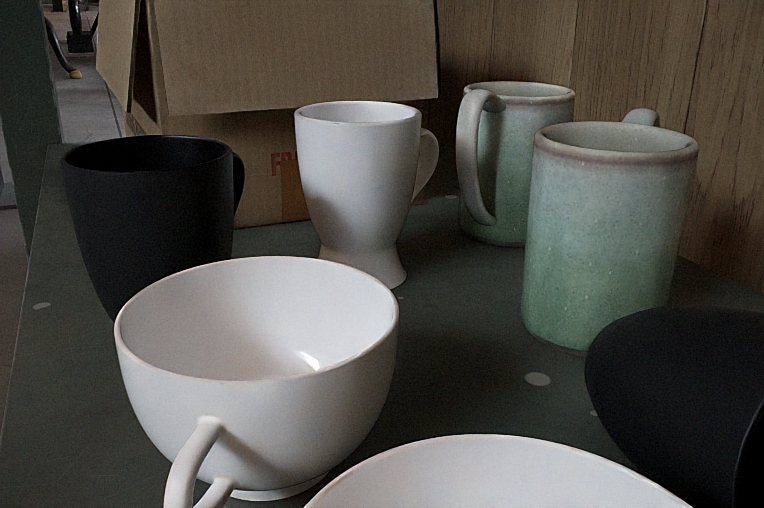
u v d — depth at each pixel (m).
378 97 0.558
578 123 0.405
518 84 0.564
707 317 0.256
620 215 0.344
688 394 0.233
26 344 0.387
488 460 0.199
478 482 0.202
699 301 0.450
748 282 0.510
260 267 0.323
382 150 0.413
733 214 0.514
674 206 0.349
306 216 0.587
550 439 0.312
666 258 0.361
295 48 0.522
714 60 0.512
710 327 0.247
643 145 0.399
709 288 0.469
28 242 0.880
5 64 0.803
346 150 0.410
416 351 0.385
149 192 0.324
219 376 0.319
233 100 0.508
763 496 0.268
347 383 0.238
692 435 0.226
